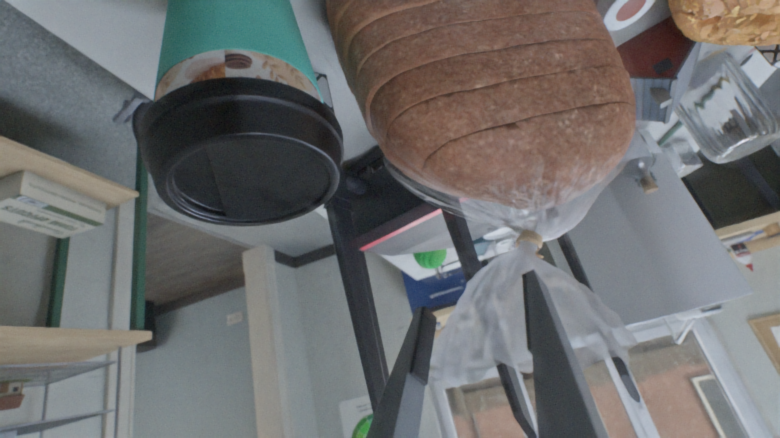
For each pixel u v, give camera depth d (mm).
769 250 2132
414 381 137
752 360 2010
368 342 284
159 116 132
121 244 1650
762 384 1968
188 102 129
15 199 1058
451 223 248
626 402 2174
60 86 1200
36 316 1275
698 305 402
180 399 3088
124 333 1087
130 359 1519
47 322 1276
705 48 365
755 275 2118
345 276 296
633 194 457
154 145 137
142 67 242
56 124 1332
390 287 2798
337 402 2662
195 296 3363
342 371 2719
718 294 395
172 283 3037
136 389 3263
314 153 151
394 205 353
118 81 1233
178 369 3186
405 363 140
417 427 129
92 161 1544
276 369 2410
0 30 1007
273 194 176
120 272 1602
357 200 384
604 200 488
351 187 362
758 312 2063
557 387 95
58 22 205
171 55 149
